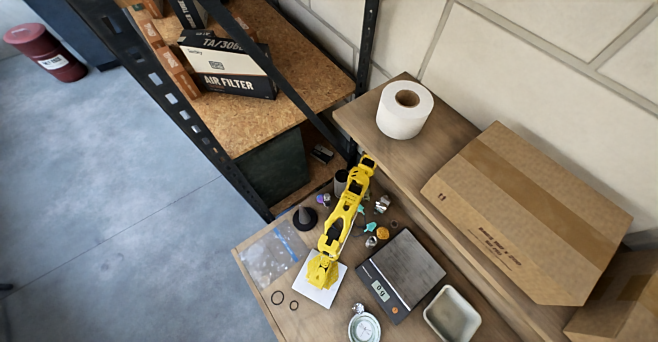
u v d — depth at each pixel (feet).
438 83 1.658
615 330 0.872
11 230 5.508
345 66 2.485
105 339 4.608
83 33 6.995
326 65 2.362
